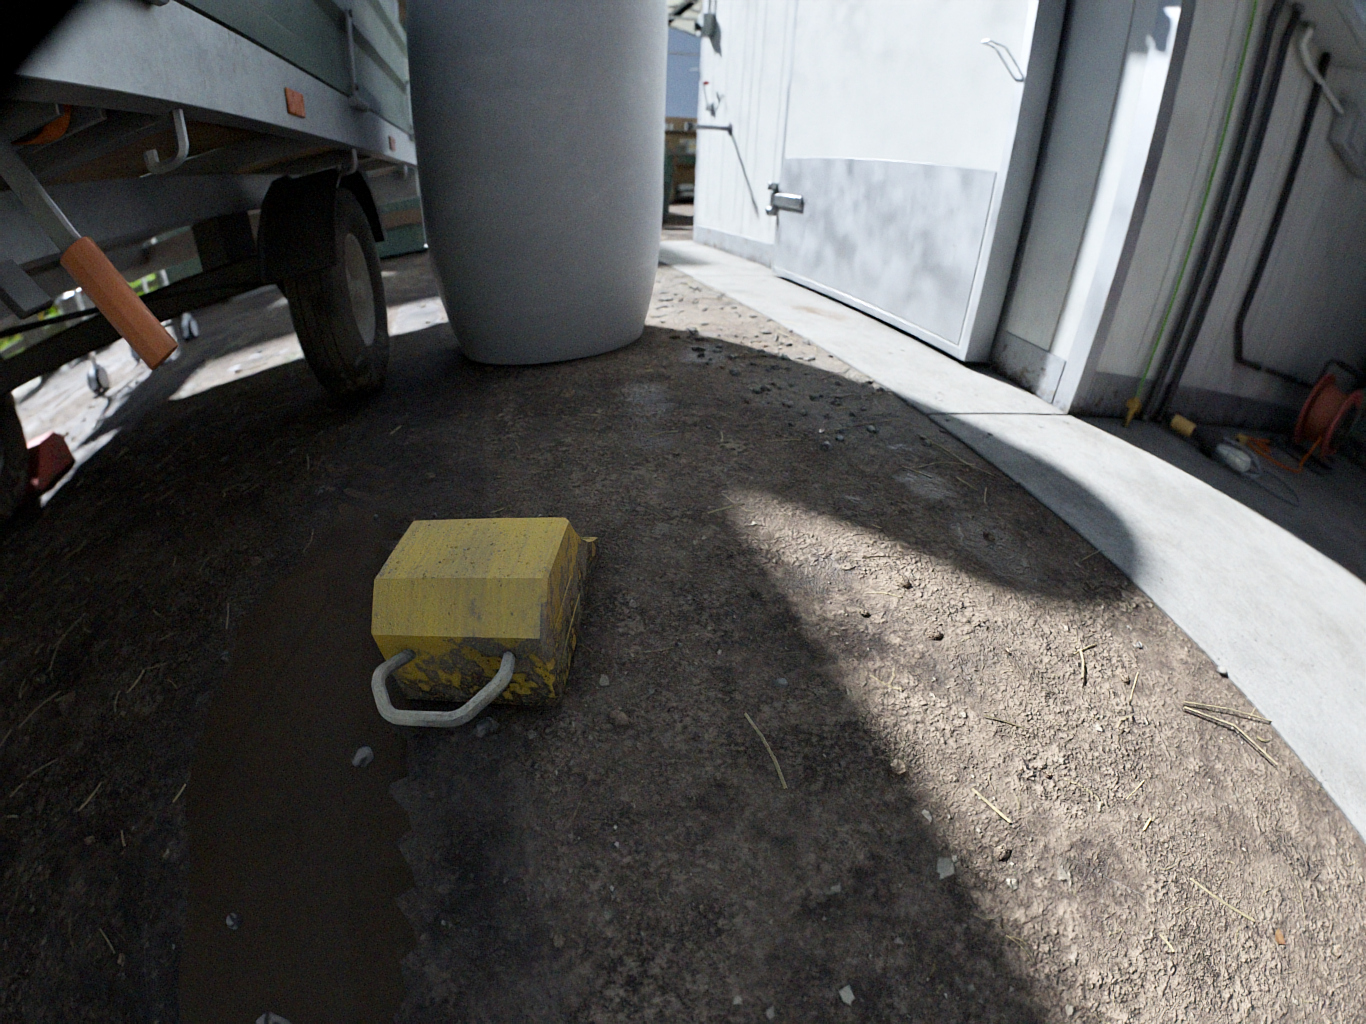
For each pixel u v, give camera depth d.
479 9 0.475
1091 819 0.373
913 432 0.838
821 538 0.604
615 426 0.783
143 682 0.394
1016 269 0.985
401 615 0.363
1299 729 0.434
